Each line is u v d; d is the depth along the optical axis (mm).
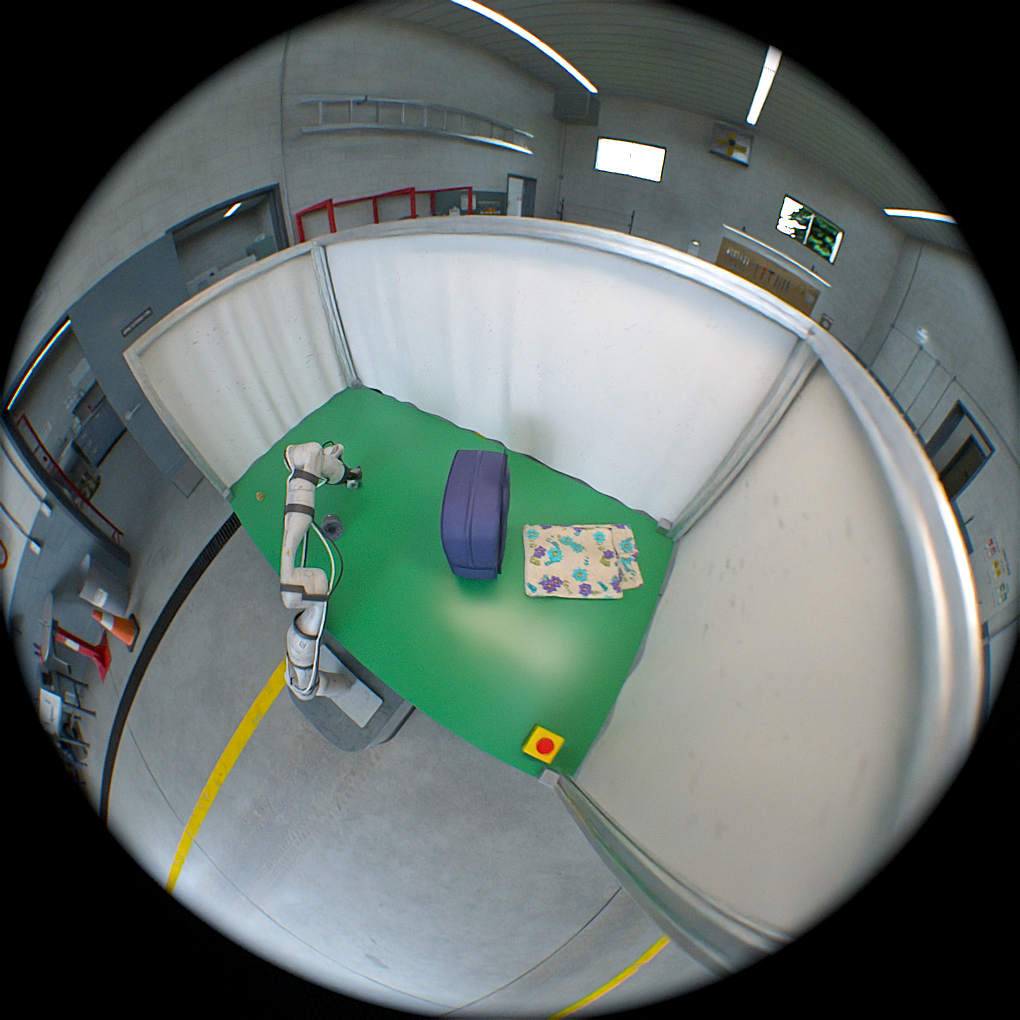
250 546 1506
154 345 384
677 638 554
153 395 443
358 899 380
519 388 861
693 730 300
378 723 853
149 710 614
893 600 100
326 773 857
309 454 600
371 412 1182
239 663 1079
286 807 663
